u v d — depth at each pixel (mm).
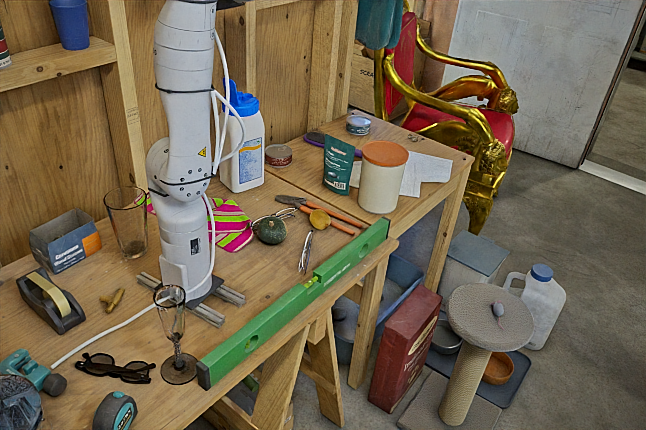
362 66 3500
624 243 2665
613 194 3052
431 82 3694
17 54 1082
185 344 1005
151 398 904
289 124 1946
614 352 2063
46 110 1196
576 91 3029
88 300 1077
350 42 1874
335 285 1168
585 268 2478
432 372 1892
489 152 2118
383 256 1271
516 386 1895
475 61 2573
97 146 1344
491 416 1760
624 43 2781
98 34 1191
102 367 925
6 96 1112
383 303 2127
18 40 1083
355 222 1344
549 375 1951
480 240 2151
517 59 3131
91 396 898
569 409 1834
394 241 1311
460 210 2798
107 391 908
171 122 831
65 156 1284
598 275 2443
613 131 3772
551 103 3138
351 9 1798
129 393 909
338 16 1754
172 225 953
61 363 947
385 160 1377
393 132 1887
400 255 2459
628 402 1873
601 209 2910
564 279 2403
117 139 1346
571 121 3124
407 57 2423
